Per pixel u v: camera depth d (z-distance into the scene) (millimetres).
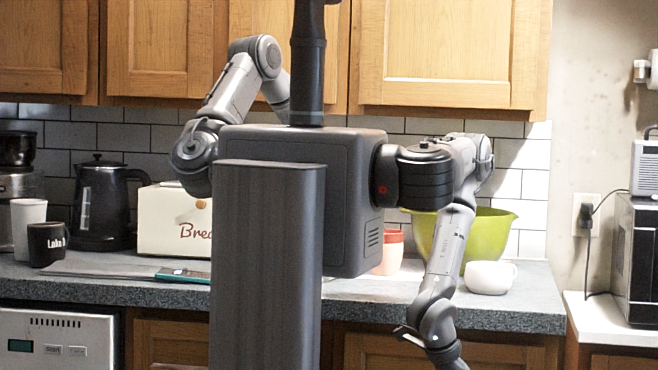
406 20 2270
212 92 1869
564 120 2548
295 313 1527
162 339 2107
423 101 2274
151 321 2101
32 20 2409
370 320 2015
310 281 1532
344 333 2060
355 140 1593
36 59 2417
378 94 2288
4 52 2428
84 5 2378
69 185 2765
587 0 2513
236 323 1559
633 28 2502
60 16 2397
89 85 2416
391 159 1641
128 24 2365
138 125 2718
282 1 2311
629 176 2536
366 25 2278
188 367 2101
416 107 2298
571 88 2538
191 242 2409
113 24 2371
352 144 1594
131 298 2090
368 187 1640
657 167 2303
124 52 2373
